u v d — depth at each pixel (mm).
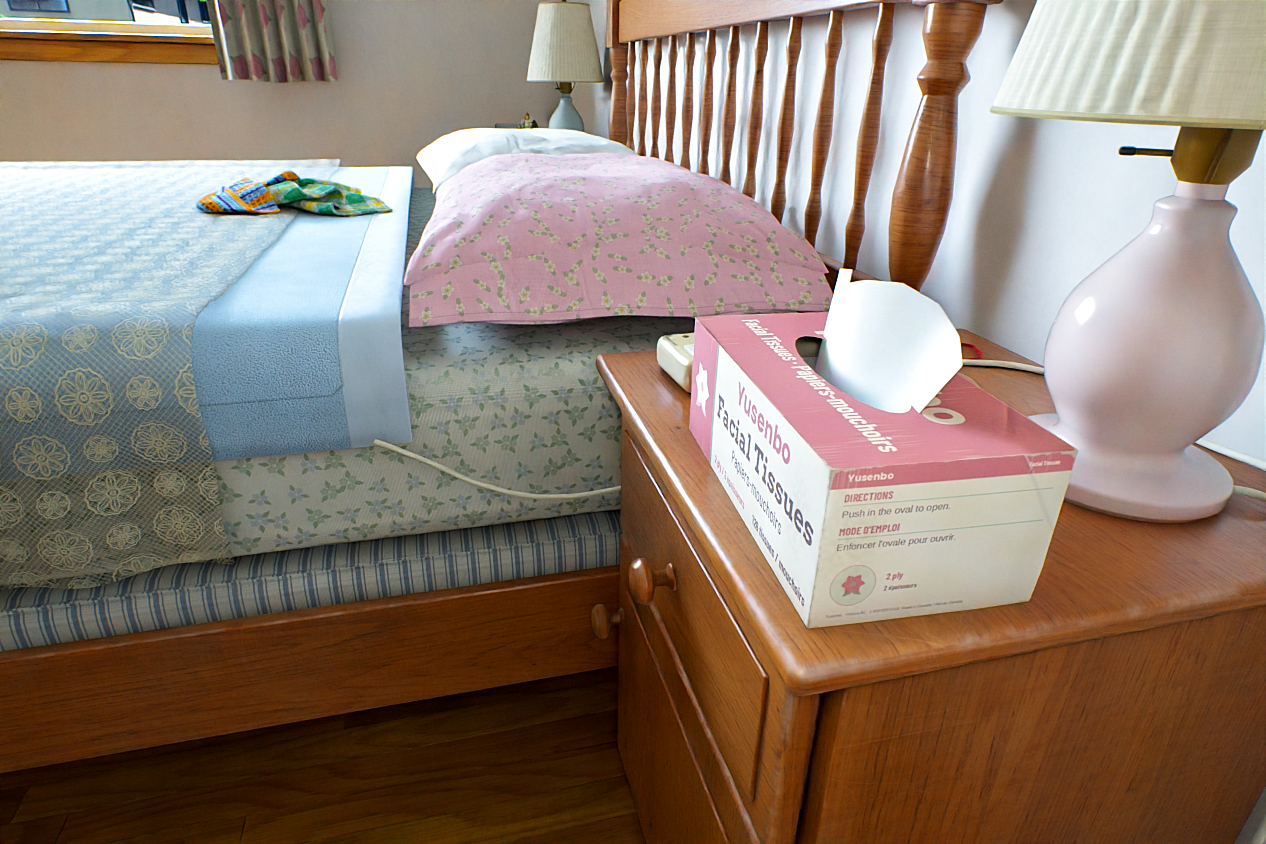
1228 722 463
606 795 962
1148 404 416
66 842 890
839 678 325
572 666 878
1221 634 420
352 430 694
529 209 809
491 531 834
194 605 746
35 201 1244
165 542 703
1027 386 625
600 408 760
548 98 2777
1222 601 376
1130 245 432
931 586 345
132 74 2427
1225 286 400
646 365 654
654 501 581
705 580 474
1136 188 589
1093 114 345
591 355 772
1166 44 322
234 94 2521
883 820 411
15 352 595
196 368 643
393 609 782
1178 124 321
